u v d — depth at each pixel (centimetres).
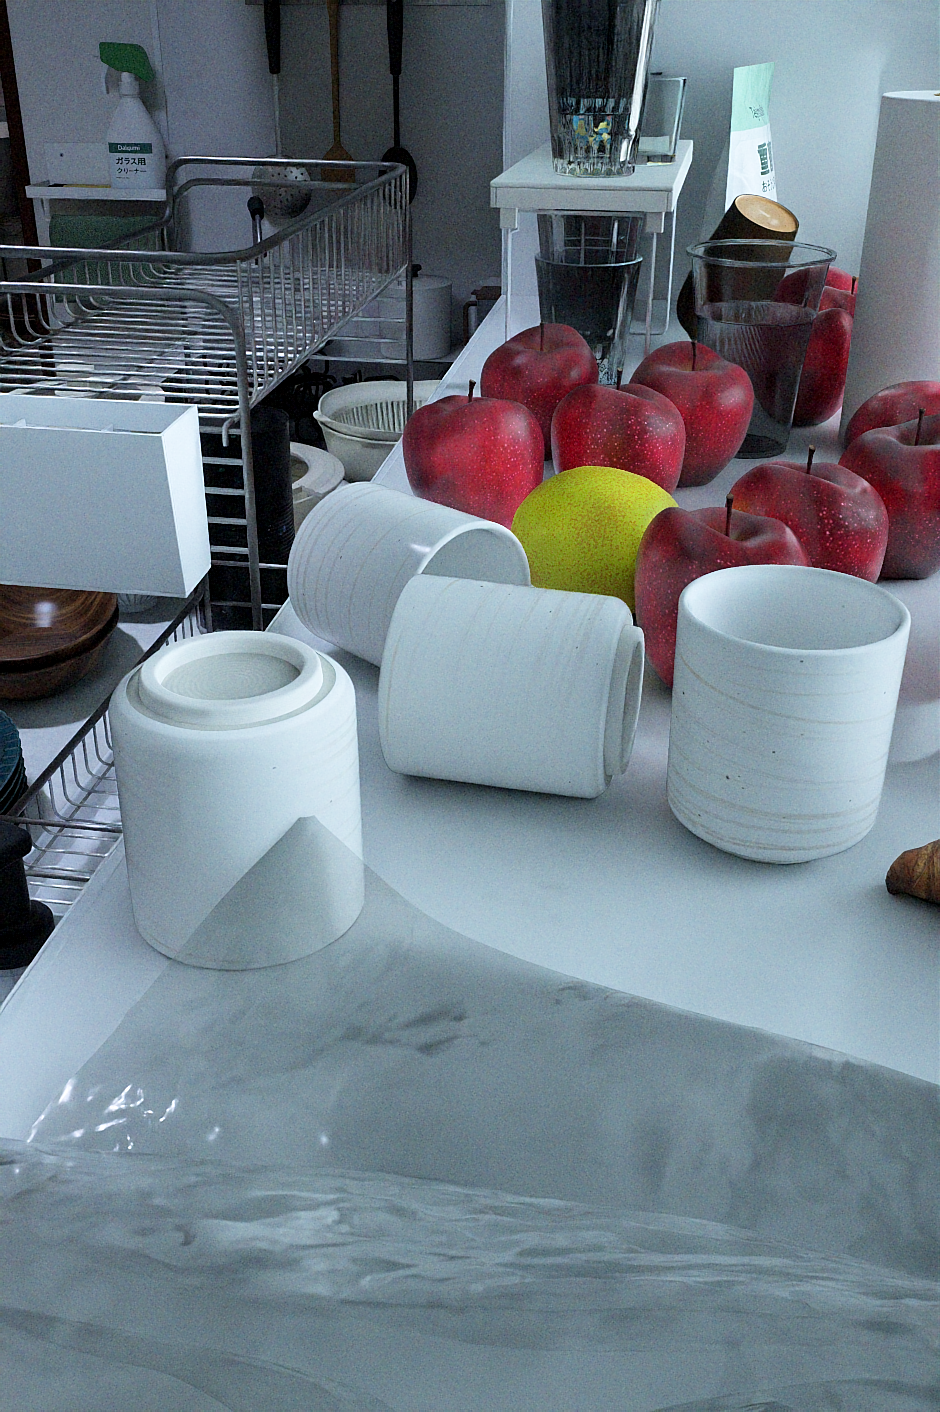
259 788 41.6
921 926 46.7
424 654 50.7
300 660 44.6
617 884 48.9
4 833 68.9
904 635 46.4
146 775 41.9
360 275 104.3
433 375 216.7
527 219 141.2
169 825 42.3
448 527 58.6
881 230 88.1
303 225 75.2
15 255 67.1
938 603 71.6
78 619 127.0
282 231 72.1
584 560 66.2
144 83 229.6
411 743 51.7
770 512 64.2
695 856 50.5
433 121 225.2
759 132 125.5
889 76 130.2
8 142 361.2
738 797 48.0
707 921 47.0
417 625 51.2
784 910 47.5
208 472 122.1
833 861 50.2
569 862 50.1
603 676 49.5
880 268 88.8
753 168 124.9
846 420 95.0
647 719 60.0
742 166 123.6
